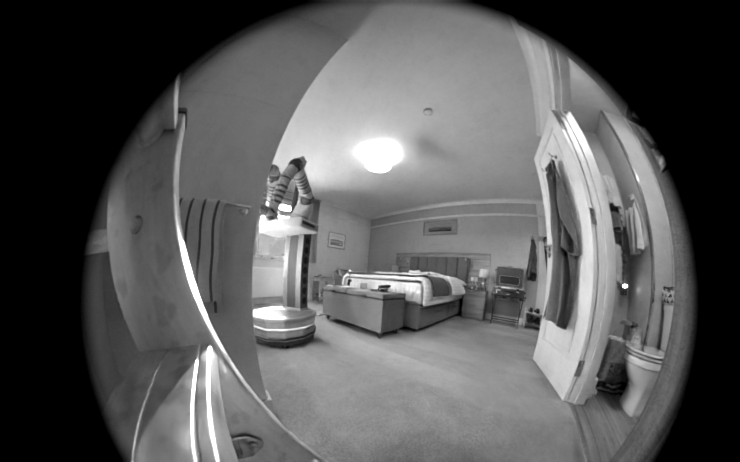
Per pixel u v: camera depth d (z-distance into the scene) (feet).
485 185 7.902
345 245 14.694
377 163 6.513
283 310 4.740
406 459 1.478
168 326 0.220
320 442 1.588
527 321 8.383
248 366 1.515
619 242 1.681
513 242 8.994
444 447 1.635
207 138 0.561
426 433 1.906
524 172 5.441
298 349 4.179
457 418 2.170
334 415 2.131
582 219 1.732
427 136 5.022
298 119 3.654
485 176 7.017
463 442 1.679
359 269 16.413
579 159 1.234
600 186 1.097
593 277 1.622
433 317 7.549
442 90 2.516
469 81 1.866
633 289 1.403
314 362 3.645
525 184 6.363
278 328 3.839
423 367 3.899
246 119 0.795
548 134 1.779
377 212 14.996
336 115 3.855
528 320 8.208
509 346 5.299
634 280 1.343
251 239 1.413
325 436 1.704
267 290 9.750
